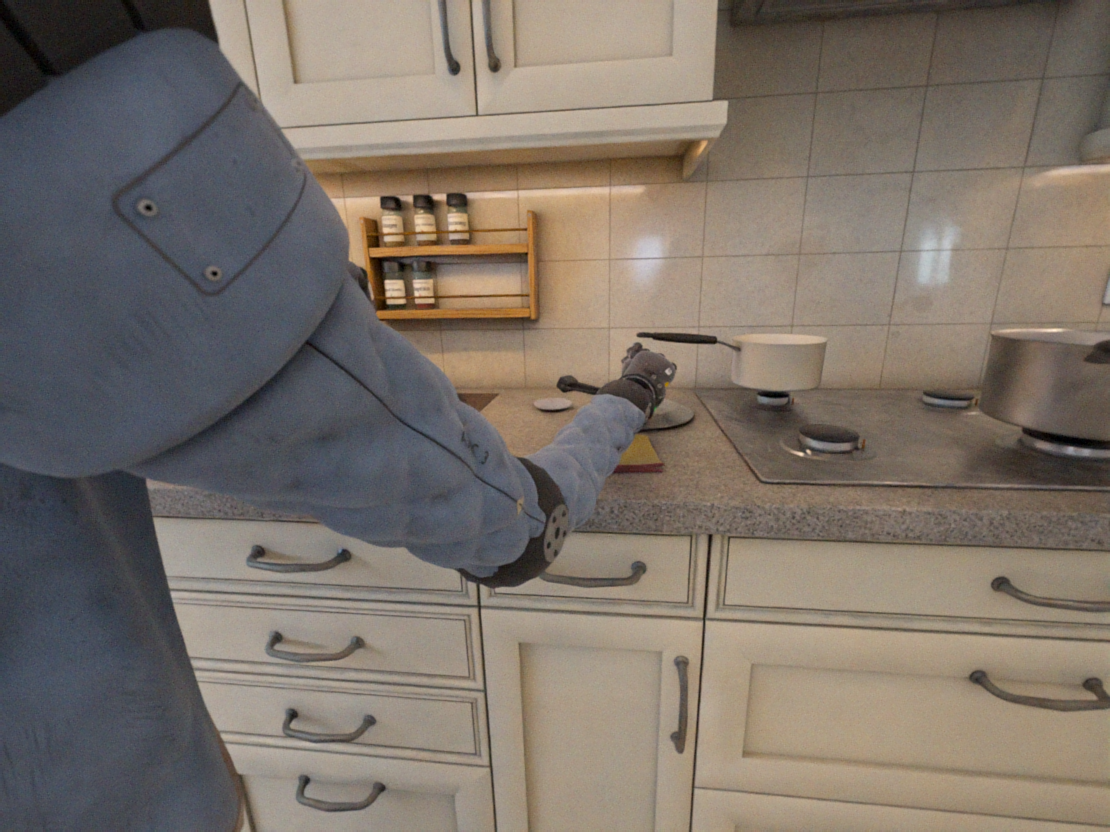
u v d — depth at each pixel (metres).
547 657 0.678
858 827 0.685
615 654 0.664
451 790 0.754
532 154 0.959
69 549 0.161
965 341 1.029
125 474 0.216
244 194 0.102
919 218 0.979
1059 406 0.585
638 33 0.691
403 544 0.240
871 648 0.609
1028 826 0.653
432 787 0.757
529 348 1.138
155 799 0.192
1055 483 0.557
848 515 0.527
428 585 0.660
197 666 0.745
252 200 0.104
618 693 0.680
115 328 0.090
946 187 0.959
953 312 1.017
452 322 1.142
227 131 0.099
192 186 0.093
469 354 1.158
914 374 1.058
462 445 0.209
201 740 0.210
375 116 0.751
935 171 0.954
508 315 1.064
